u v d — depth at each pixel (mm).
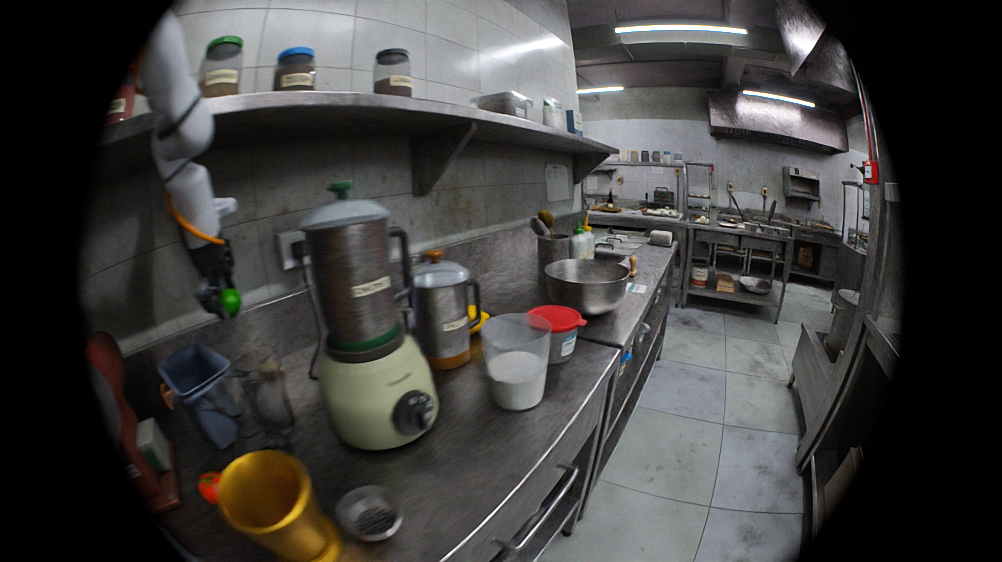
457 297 622
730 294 2529
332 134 717
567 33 1762
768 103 2566
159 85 135
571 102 1874
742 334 2148
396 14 787
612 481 1140
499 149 1339
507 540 408
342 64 705
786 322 2150
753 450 1023
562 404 523
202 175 283
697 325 2448
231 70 323
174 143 209
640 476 1129
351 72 736
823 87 1687
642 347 1357
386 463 399
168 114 173
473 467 398
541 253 1100
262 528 152
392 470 386
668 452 1225
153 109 152
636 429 1436
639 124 4629
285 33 530
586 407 526
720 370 1762
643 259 1424
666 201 4253
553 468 502
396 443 417
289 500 254
